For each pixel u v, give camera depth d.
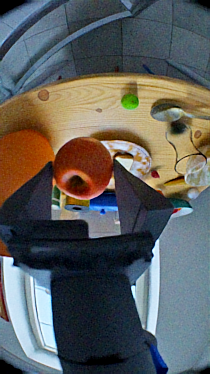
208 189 0.807
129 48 0.443
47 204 0.107
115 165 0.128
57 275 0.056
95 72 0.611
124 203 0.108
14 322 0.393
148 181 0.428
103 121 0.215
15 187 0.159
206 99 0.144
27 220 0.057
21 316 0.517
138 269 0.066
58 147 0.274
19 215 0.060
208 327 0.316
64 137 0.247
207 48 0.279
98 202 0.482
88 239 0.060
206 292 0.492
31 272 0.052
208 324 0.335
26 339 0.344
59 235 0.055
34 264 0.052
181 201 0.509
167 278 0.586
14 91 0.519
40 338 0.458
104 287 0.054
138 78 0.137
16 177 0.157
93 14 0.196
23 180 0.165
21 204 0.066
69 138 0.251
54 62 0.495
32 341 0.384
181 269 0.600
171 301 0.511
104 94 0.165
